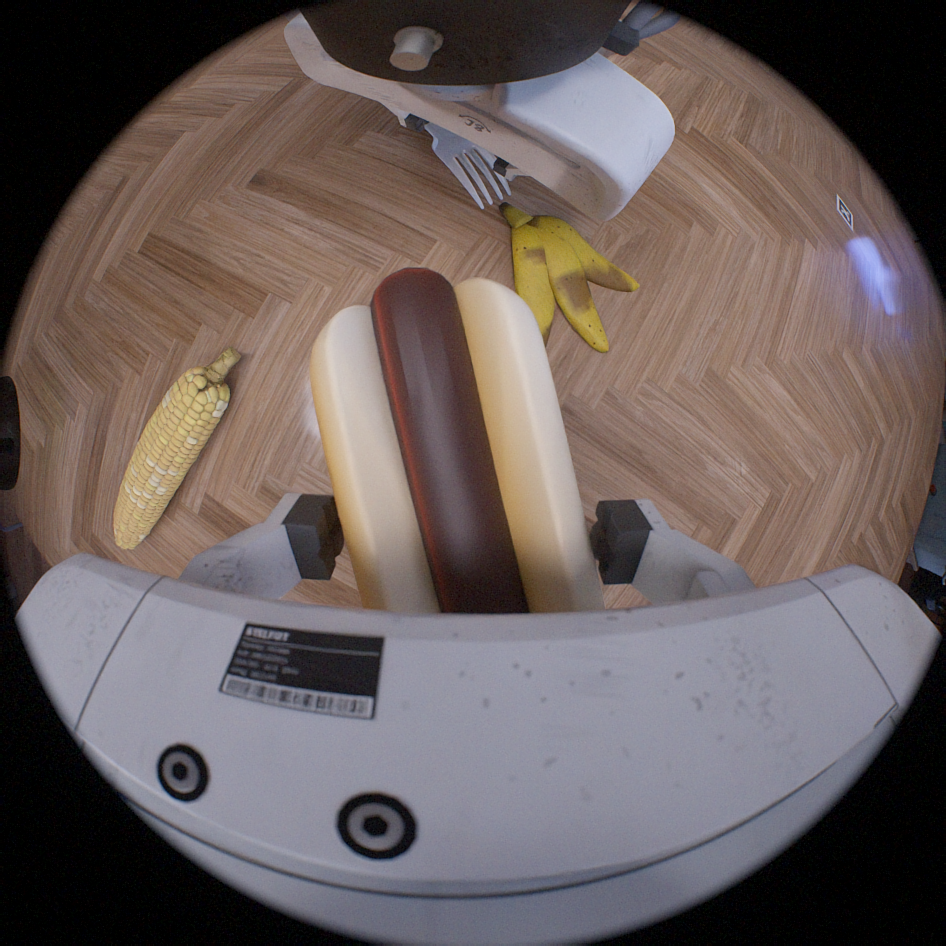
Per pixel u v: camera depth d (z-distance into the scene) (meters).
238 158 0.192
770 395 0.264
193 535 0.236
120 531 0.193
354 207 0.214
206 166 0.189
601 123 0.090
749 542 0.283
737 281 0.247
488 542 0.086
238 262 0.211
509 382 0.085
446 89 0.089
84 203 0.161
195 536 0.236
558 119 0.090
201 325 0.215
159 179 0.181
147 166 0.173
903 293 0.274
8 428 0.166
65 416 0.203
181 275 0.205
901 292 0.273
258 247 0.211
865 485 0.299
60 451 0.207
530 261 0.220
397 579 0.084
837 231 0.248
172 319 0.210
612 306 0.242
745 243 0.242
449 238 0.225
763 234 0.242
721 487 0.271
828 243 0.249
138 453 0.182
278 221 0.209
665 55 0.199
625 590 0.274
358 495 0.081
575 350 0.244
